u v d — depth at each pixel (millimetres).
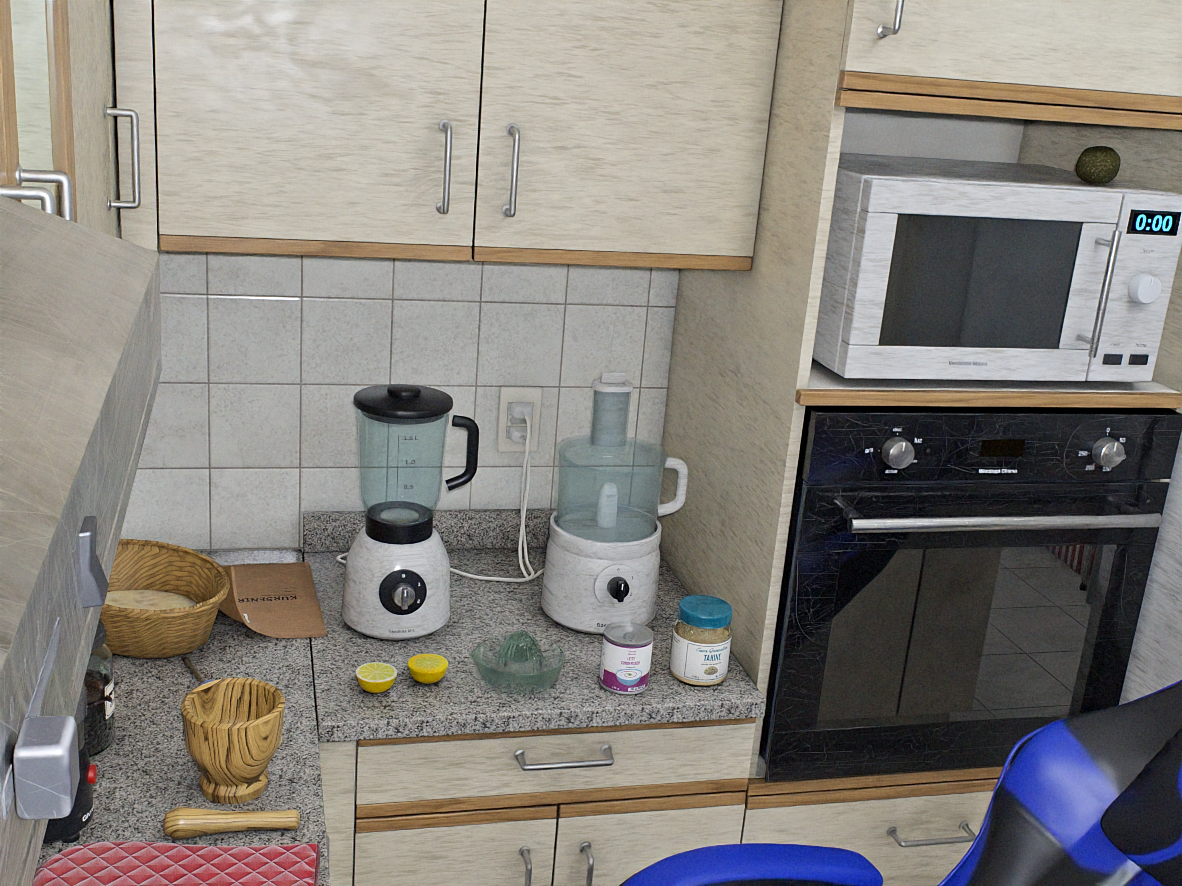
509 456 2320
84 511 350
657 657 1987
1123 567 1987
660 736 1894
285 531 2264
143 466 2169
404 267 2167
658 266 1905
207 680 1764
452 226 1815
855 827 2036
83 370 408
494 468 2320
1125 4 1702
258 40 1678
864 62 1642
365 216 1782
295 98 1711
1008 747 2046
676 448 2295
